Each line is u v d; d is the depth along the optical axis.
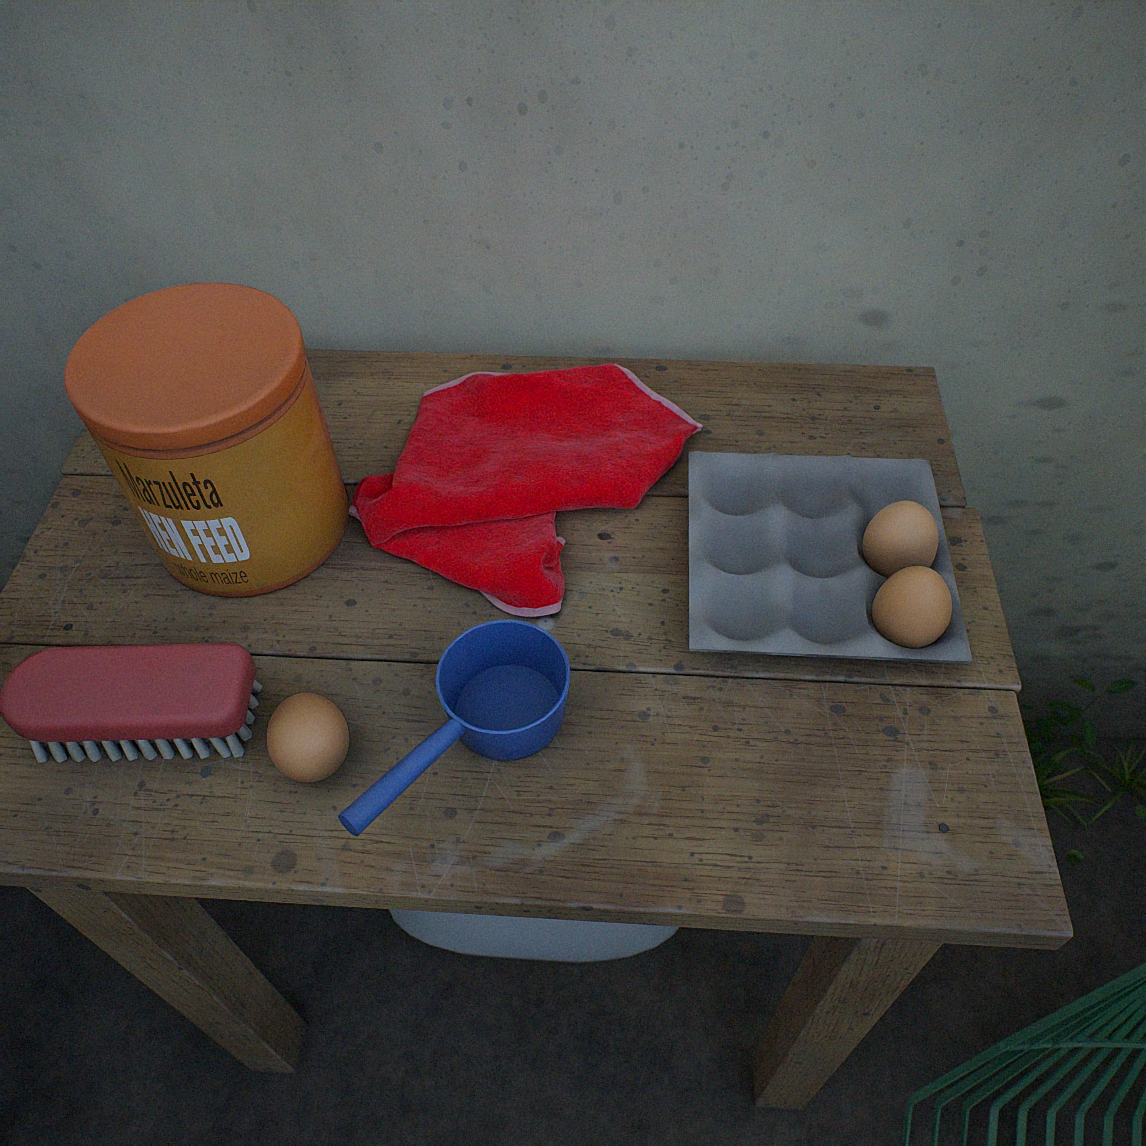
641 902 0.489
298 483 0.569
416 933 1.038
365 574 0.621
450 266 0.753
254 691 0.567
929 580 0.534
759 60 0.619
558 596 0.591
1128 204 0.677
